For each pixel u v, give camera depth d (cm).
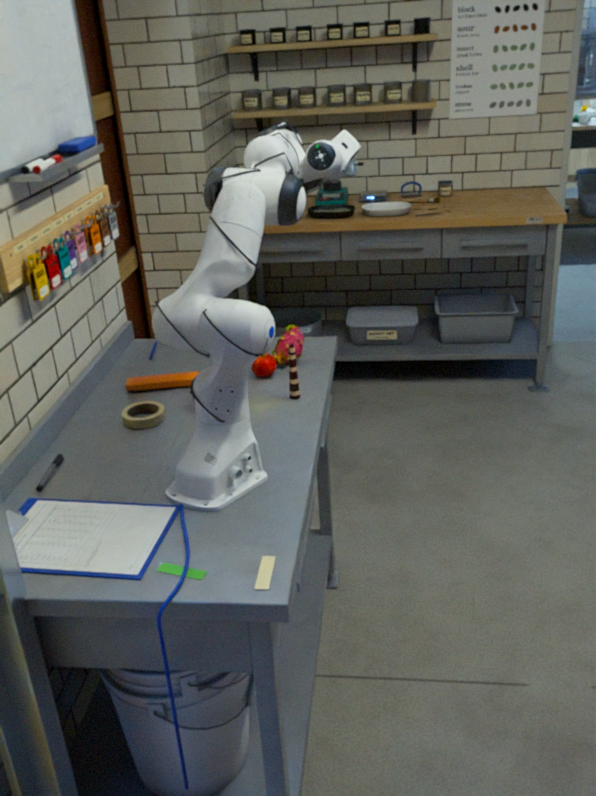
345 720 218.8
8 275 169.0
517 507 304.9
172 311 153.6
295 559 141.8
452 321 396.4
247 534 149.4
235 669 143.4
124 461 177.2
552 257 364.6
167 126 344.4
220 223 154.5
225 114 390.3
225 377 154.3
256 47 372.9
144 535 150.5
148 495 163.8
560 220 353.1
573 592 260.1
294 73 394.8
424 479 326.6
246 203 155.4
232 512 156.3
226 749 173.9
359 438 361.0
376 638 246.2
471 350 393.9
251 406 198.3
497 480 322.8
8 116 171.6
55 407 190.6
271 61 393.6
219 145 376.7
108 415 198.5
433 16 377.3
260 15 385.2
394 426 369.4
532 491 314.2
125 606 135.0
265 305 443.3
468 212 366.6
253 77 397.8
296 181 165.4
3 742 147.4
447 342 402.5
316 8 381.2
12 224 175.3
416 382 411.1
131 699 161.6
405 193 404.4
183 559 143.7
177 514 156.9
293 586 137.6
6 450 171.9
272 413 194.1
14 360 175.6
